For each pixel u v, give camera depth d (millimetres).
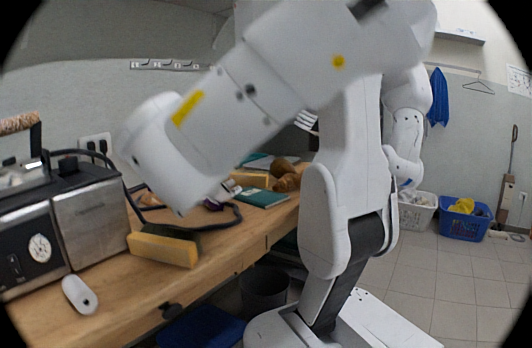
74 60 588
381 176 573
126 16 692
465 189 2073
